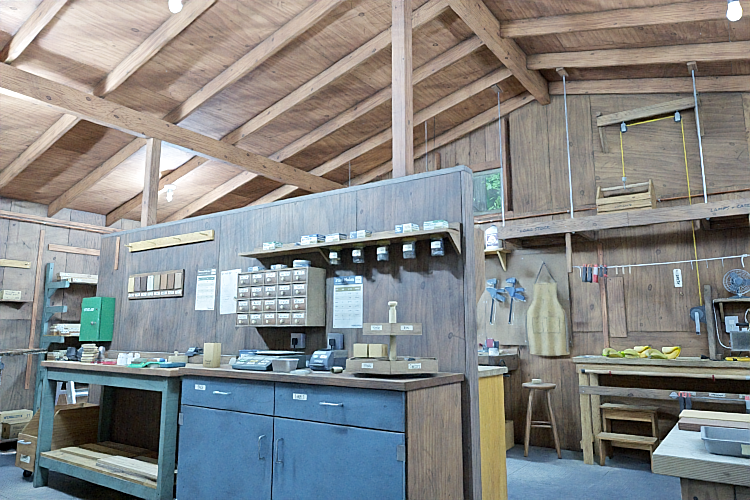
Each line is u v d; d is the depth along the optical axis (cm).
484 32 420.3
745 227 441.3
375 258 298.5
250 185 647.2
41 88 379.6
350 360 236.4
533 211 547.4
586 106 530.1
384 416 219.6
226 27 392.7
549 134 548.2
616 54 450.7
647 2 374.2
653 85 492.2
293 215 340.1
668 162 480.9
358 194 311.6
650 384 466.1
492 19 431.9
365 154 630.3
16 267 561.0
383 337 288.5
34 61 386.7
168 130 462.5
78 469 348.8
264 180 641.9
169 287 403.0
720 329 438.3
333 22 410.1
